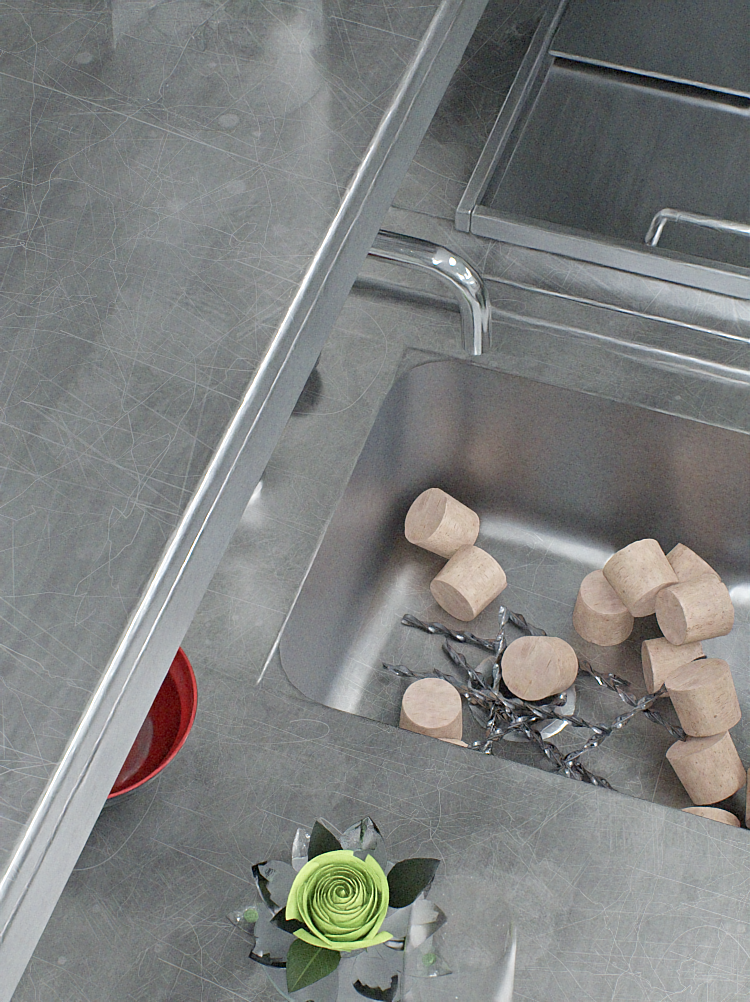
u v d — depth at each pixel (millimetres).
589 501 1357
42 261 463
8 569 405
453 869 1047
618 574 1294
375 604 1355
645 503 1338
